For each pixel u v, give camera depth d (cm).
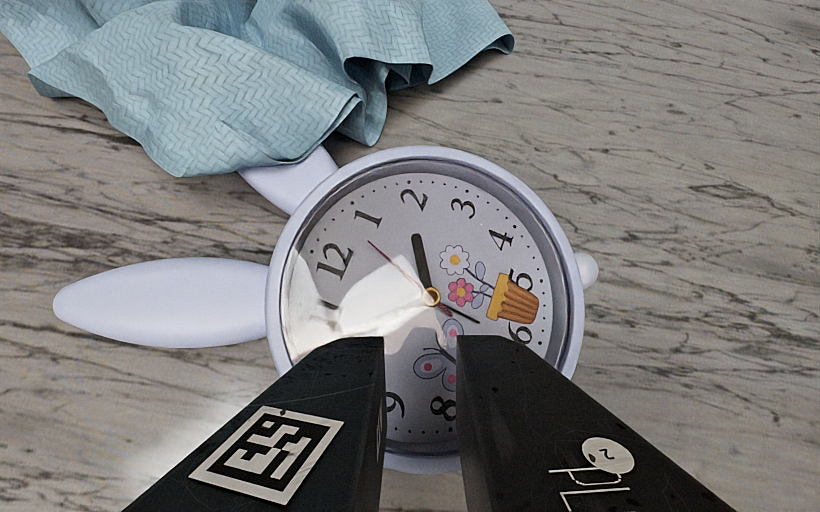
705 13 23.0
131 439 15.2
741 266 19.1
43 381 15.5
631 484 5.3
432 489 15.6
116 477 14.9
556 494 5.1
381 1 15.6
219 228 17.6
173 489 5.3
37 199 17.3
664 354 17.7
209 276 13.4
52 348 15.8
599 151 20.1
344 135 19.2
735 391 17.5
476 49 18.9
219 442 6.1
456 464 12.0
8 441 14.9
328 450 5.9
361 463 5.6
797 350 18.2
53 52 18.7
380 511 15.3
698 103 21.3
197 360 16.1
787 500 16.5
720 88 21.7
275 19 16.6
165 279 13.2
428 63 16.2
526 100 20.5
